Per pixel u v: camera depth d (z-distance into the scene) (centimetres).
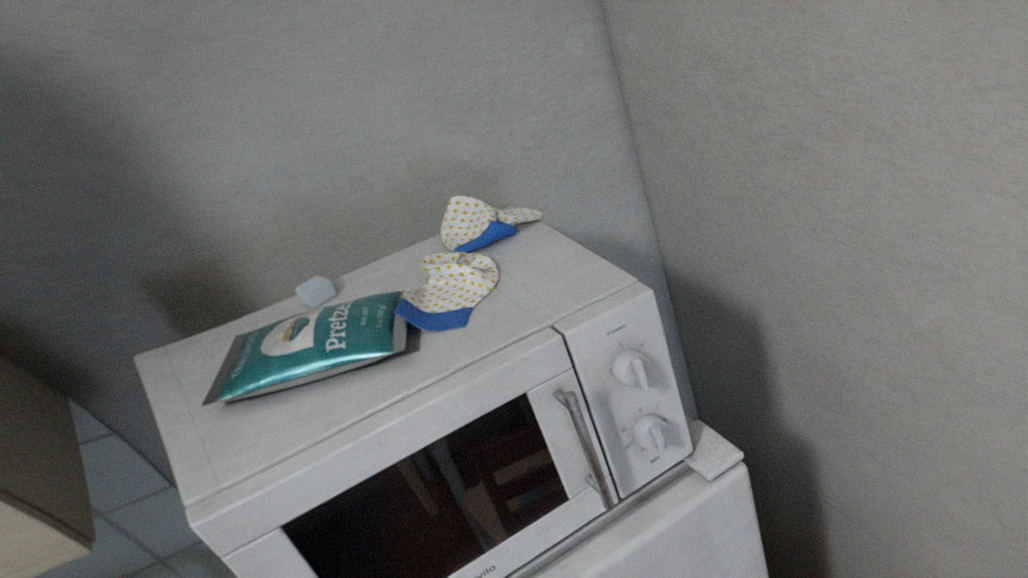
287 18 100.1
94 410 104.1
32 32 90.3
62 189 94.7
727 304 145.5
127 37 93.0
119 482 108.3
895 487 130.8
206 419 72.7
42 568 77.0
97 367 102.3
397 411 71.0
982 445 107.8
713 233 136.7
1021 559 113.5
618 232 148.8
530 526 85.6
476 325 81.6
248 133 101.9
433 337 80.5
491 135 124.9
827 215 109.6
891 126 92.2
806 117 103.1
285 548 67.1
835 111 98.3
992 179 84.6
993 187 85.0
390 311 81.1
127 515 110.5
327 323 76.9
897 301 106.9
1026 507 107.0
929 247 97.0
